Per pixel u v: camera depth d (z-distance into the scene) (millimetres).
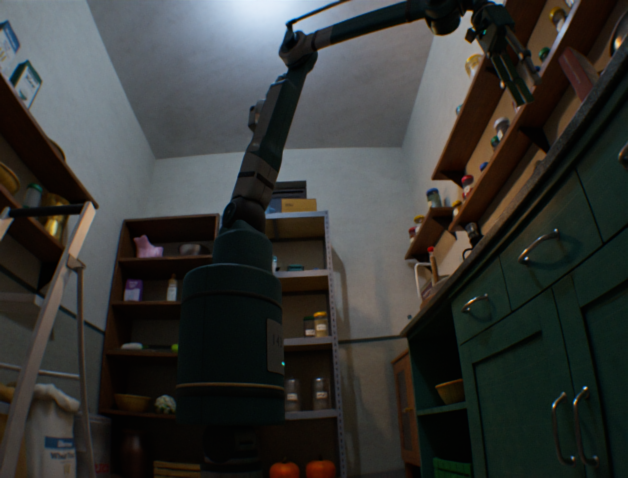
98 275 2195
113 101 2391
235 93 2776
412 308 2810
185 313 802
